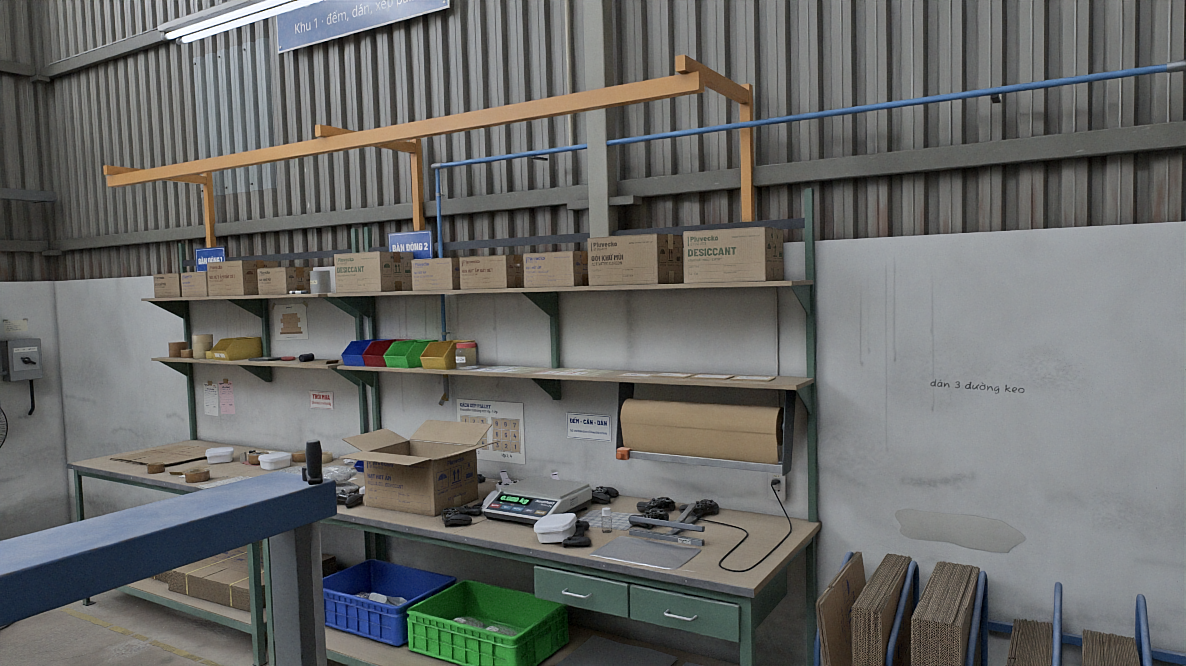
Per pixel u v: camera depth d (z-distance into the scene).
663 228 3.367
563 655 3.446
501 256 3.504
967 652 2.424
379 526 3.307
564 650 3.492
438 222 3.984
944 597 2.531
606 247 3.216
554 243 3.660
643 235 3.126
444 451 3.665
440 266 3.684
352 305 4.206
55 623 4.435
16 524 5.919
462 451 3.349
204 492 1.245
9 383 5.874
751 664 2.505
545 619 3.383
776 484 3.142
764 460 3.043
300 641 1.321
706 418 3.136
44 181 6.174
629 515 3.263
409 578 4.043
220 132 5.093
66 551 0.973
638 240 3.138
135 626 4.364
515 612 3.697
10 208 5.968
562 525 2.911
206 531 1.110
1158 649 2.554
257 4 3.239
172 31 3.590
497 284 3.524
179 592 4.289
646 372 3.427
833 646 2.582
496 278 3.525
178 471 4.337
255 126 4.884
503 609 3.733
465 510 3.311
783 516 3.198
